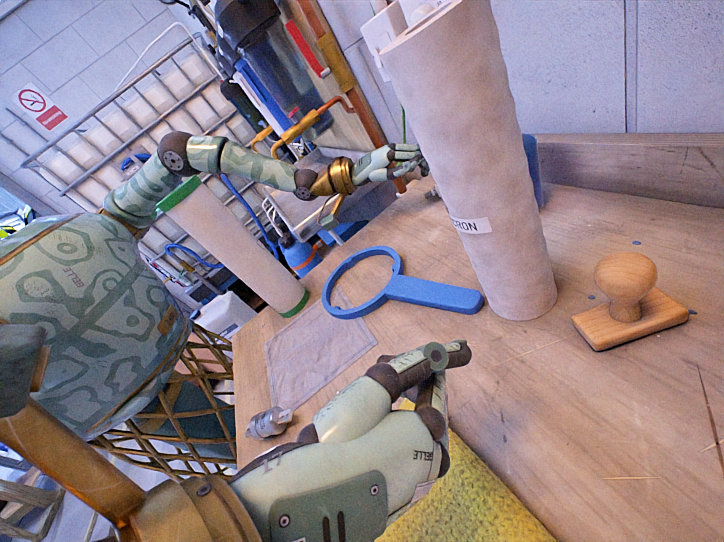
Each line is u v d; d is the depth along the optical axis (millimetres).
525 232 216
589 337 223
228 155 475
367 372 135
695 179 252
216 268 2094
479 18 142
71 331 390
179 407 641
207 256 2041
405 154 436
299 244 1709
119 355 441
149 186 509
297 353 418
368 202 794
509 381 247
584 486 183
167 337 507
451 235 417
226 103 1759
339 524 96
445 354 145
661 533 157
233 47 631
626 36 241
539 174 387
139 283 473
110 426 497
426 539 196
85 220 471
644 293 187
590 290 263
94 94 2327
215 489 90
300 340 435
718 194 246
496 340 277
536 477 198
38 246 385
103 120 1596
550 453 202
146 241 1880
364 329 380
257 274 438
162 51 2381
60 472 71
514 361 256
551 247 315
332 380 351
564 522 177
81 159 1607
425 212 494
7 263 358
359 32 529
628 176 296
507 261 230
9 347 65
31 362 67
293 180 497
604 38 254
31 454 69
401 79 165
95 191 1684
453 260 381
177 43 2397
